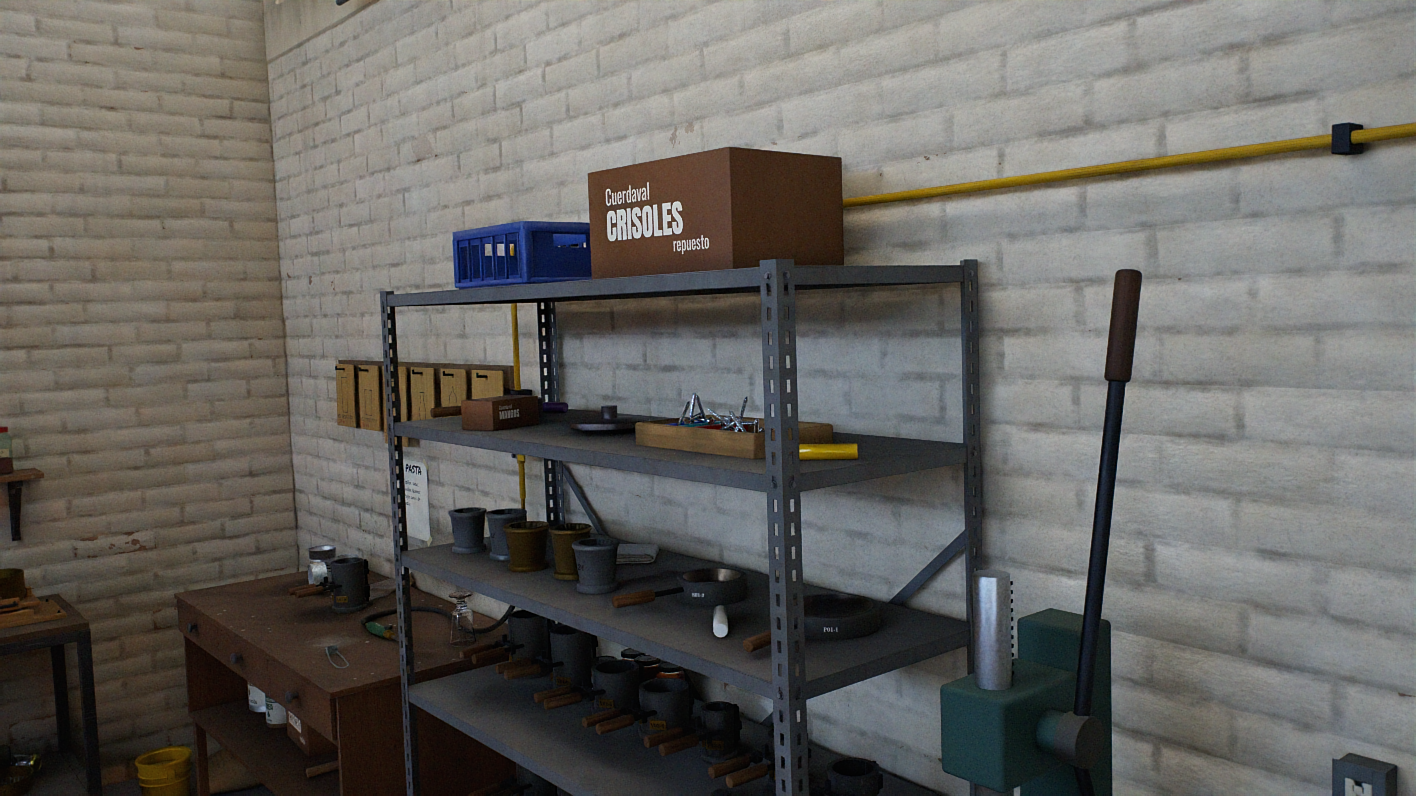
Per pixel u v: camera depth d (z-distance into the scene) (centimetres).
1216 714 180.5
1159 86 179.9
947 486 218.8
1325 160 162.0
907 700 230.8
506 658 329.9
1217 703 180.6
